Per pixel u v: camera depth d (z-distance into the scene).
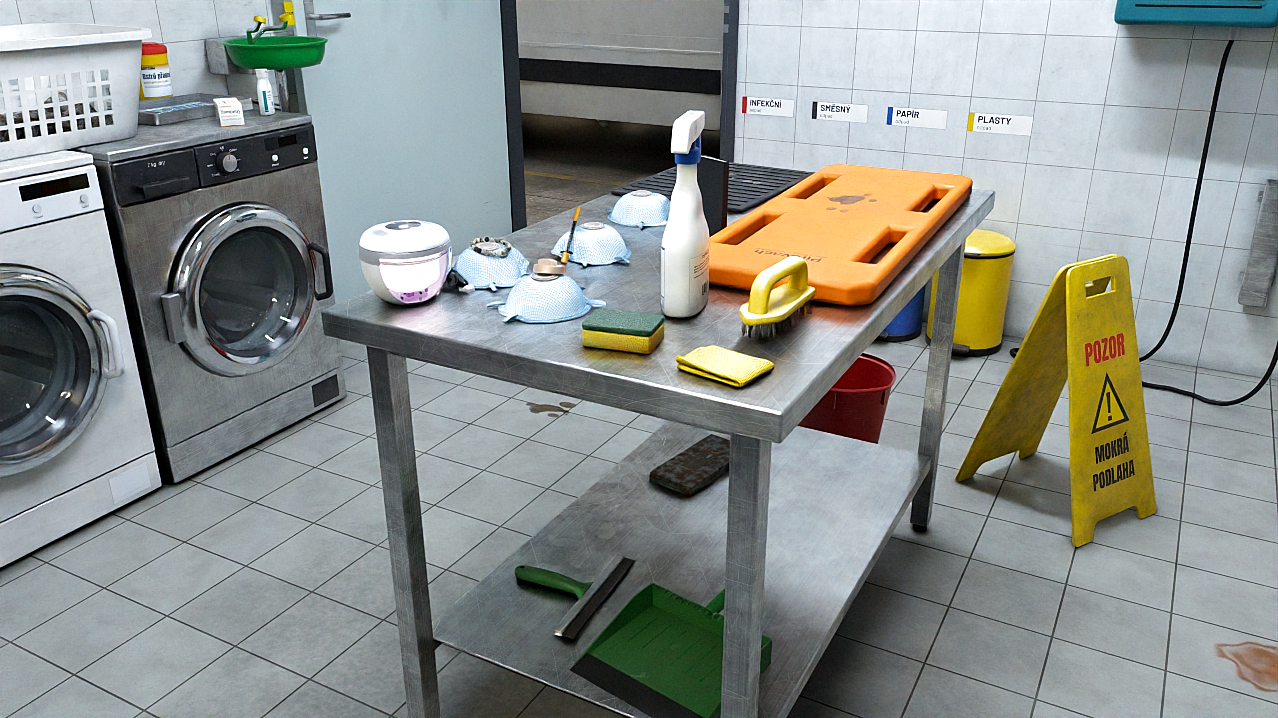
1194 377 3.163
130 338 2.370
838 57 3.460
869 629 2.016
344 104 3.471
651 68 5.587
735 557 1.260
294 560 2.248
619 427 2.851
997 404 2.424
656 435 2.360
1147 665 1.918
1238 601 2.103
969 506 2.450
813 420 2.574
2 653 1.965
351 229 3.611
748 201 1.970
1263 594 2.125
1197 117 3.006
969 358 3.310
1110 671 1.903
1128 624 2.032
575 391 1.244
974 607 2.082
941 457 2.681
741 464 1.207
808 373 1.210
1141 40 3.010
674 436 2.355
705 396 1.153
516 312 1.389
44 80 2.491
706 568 1.861
